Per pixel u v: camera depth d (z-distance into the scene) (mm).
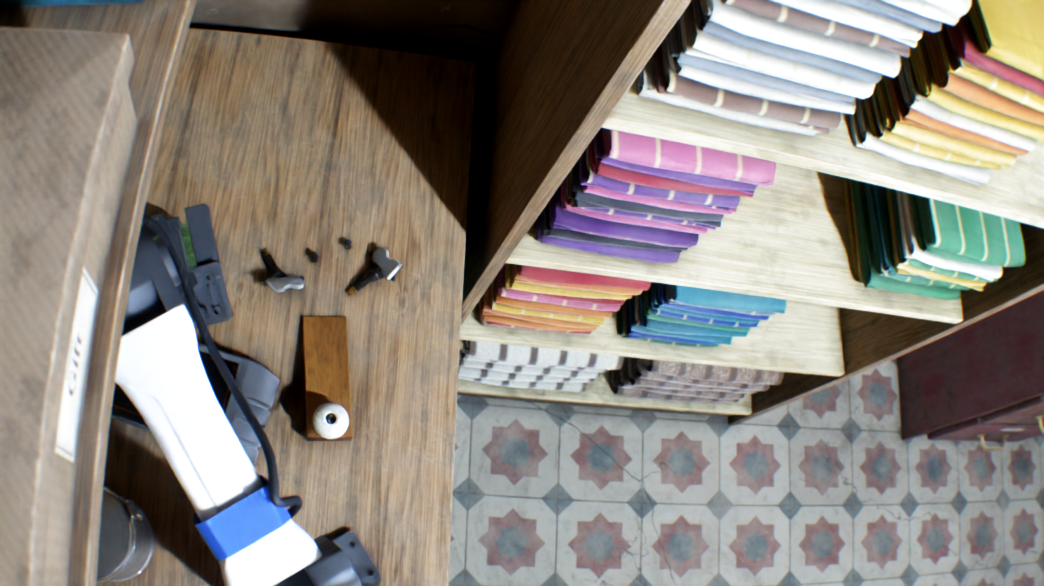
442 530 1003
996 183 898
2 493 307
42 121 359
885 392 2214
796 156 822
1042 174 931
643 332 1465
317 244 1073
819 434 2123
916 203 1110
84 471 397
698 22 695
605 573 1882
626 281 1250
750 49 706
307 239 1071
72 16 469
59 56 370
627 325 1495
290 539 514
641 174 936
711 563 1948
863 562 2045
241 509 504
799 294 1203
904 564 2073
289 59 1142
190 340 517
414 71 1182
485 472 1889
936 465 2190
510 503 1881
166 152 1058
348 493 990
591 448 1964
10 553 300
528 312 1394
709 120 806
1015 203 898
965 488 2194
